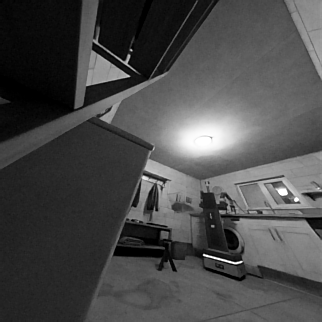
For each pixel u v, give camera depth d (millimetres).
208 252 1473
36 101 104
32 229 196
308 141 1904
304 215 1396
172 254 1681
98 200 278
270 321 629
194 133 2109
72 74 89
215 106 1618
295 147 2055
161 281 890
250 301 809
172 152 2723
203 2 418
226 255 1361
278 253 1399
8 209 195
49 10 62
